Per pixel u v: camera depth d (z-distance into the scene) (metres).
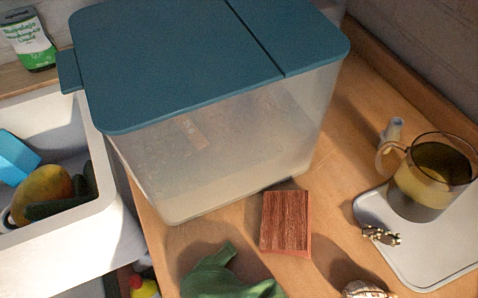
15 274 0.596
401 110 0.624
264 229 0.488
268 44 0.375
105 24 0.415
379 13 0.645
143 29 0.405
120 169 0.738
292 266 0.471
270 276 0.465
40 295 0.691
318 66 0.357
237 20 0.404
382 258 0.471
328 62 0.358
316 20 0.396
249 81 0.342
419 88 0.598
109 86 0.350
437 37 0.546
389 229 0.492
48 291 0.692
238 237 0.500
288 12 0.408
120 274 1.353
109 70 0.364
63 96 0.751
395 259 0.467
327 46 0.367
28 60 0.727
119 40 0.395
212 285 0.427
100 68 0.367
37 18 0.683
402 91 0.639
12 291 0.635
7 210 0.809
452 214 0.500
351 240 0.488
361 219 0.503
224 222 0.515
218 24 0.402
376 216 0.505
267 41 0.378
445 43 0.537
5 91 0.731
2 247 0.533
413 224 0.494
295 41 0.375
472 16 0.481
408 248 0.475
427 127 0.598
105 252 0.665
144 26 0.408
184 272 0.475
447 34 0.528
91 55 0.381
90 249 0.634
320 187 0.541
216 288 0.422
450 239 0.479
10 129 0.758
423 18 0.558
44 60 0.740
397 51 0.637
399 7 0.596
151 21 0.413
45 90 0.740
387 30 0.641
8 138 0.741
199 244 0.497
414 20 0.576
